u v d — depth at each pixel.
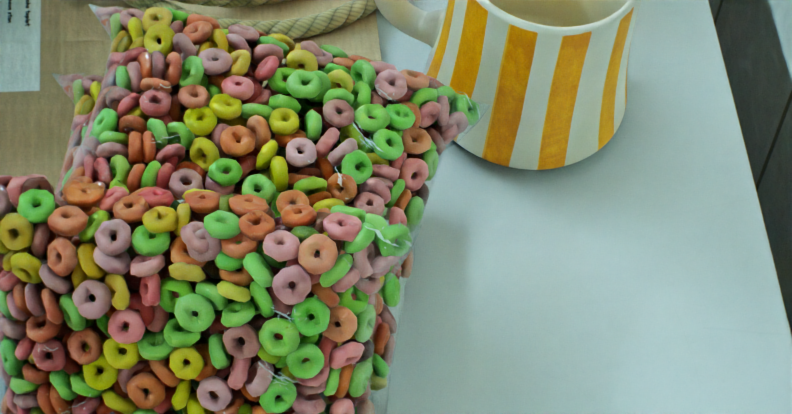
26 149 0.894
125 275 0.698
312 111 0.789
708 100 0.951
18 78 0.917
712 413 0.850
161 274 0.705
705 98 0.951
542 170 0.918
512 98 0.875
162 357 0.696
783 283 1.064
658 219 0.907
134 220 0.692
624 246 0.897
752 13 1.102
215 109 0.784
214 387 0.697
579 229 0.900
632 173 0.921
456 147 0.921
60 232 0.691
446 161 0.916
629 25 0.862
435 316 0.867
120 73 0.799
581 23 0.944
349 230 0.686
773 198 1.076
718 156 0.931
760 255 0.900
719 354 0.867
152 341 0.700
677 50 0.967
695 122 0.942
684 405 0.851
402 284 0.875
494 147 0.899
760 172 1.098
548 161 0.902
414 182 0.799
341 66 0.811
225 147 0.777
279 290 0.682
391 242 0.689
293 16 0.953
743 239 0.905
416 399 0.842
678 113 0.944
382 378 0.768
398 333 0.860
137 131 0.784
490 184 0.911
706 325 0.876
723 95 0.953
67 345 0.706
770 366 0.866
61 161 0.892
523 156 0.899
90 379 0.704
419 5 0.970
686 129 0.939
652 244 0.899
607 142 0.931
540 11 0.951
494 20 0.845
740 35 1.126
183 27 0.824
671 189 0.918
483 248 0.890
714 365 0.864
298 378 0.700
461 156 0.918
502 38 0.850
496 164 0.917
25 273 0.699
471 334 0.863
